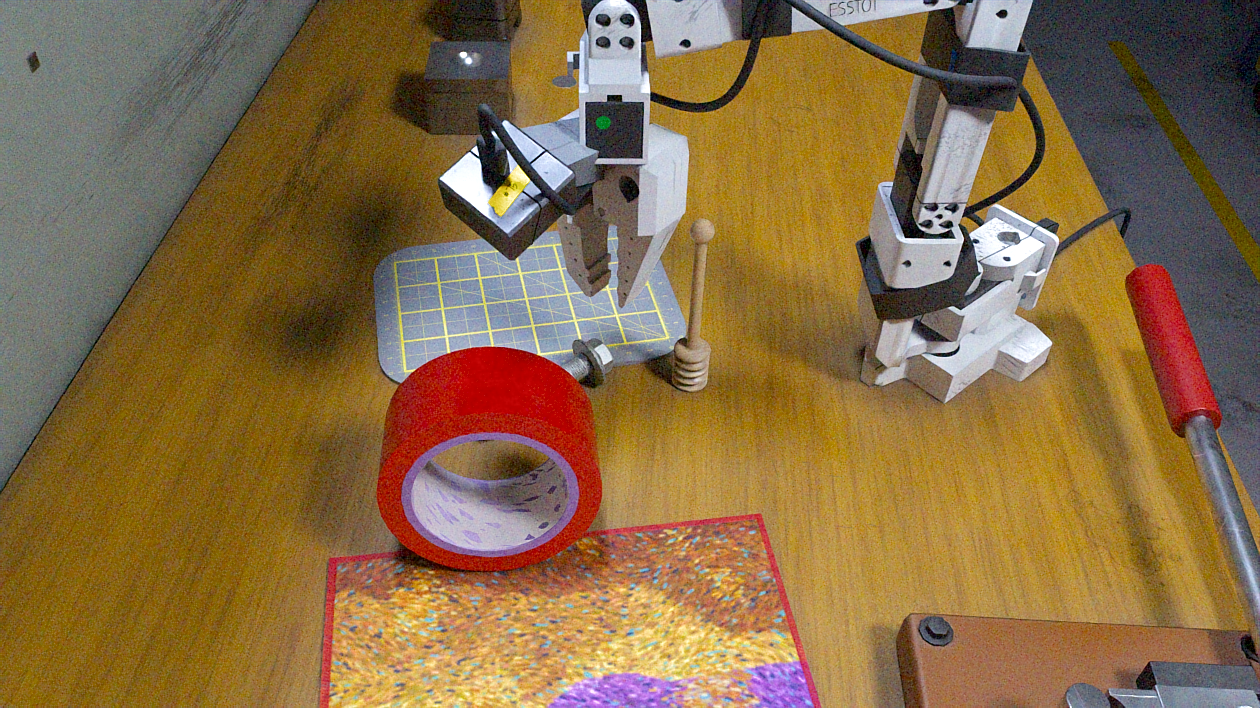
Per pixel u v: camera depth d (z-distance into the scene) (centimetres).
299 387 57.5
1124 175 246.1
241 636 45.9
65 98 56.1
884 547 50.8
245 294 63.2
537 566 49.0
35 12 52.8
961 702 42.1
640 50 43.6
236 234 67.7
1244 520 46.3
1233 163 252.3
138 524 50.2
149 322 61.1
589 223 52.9
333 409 56.4
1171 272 218.3
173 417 55.5
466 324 61.5
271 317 61.8
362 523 50.8
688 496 52.8
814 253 68.3
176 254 65.9
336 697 43.7
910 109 50.8
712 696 44.4
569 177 43.2
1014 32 43.4
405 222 69.3
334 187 72.0
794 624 47.2
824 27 41.0
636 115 44.8
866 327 57.3
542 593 47.9
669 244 68.5
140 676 44.3
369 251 66.8
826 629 47.3
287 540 49.8
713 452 55.0
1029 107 45.9
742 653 46.0
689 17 42.4
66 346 57.8
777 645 46.3
